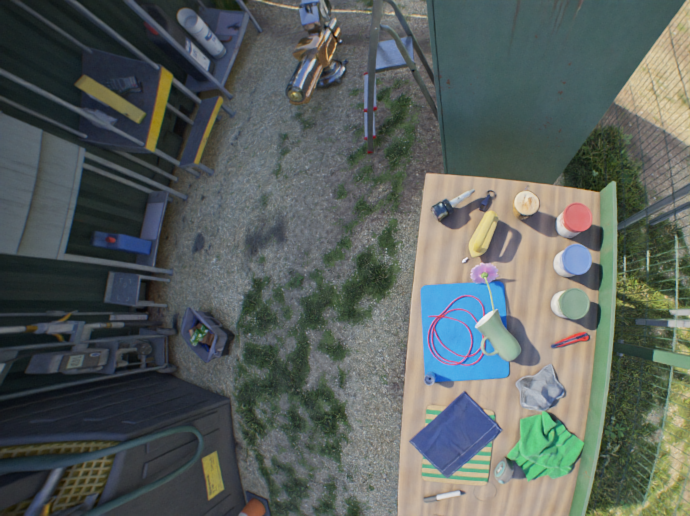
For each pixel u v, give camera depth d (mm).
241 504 1485
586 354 748
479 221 770
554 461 701
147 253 1420
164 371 1443
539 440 697
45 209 1004
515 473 728
